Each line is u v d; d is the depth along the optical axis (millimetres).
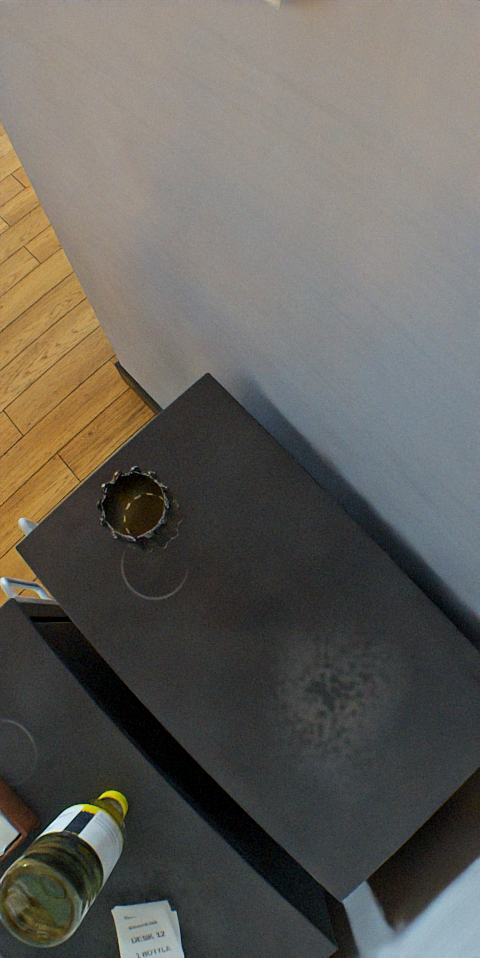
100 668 654
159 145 363
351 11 167
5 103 544
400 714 542
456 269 238
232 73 244
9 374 1498
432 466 414
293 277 369
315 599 568
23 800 517
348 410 468
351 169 240
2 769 524
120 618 563
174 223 454
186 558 577
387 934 517
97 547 579
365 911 587
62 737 534
